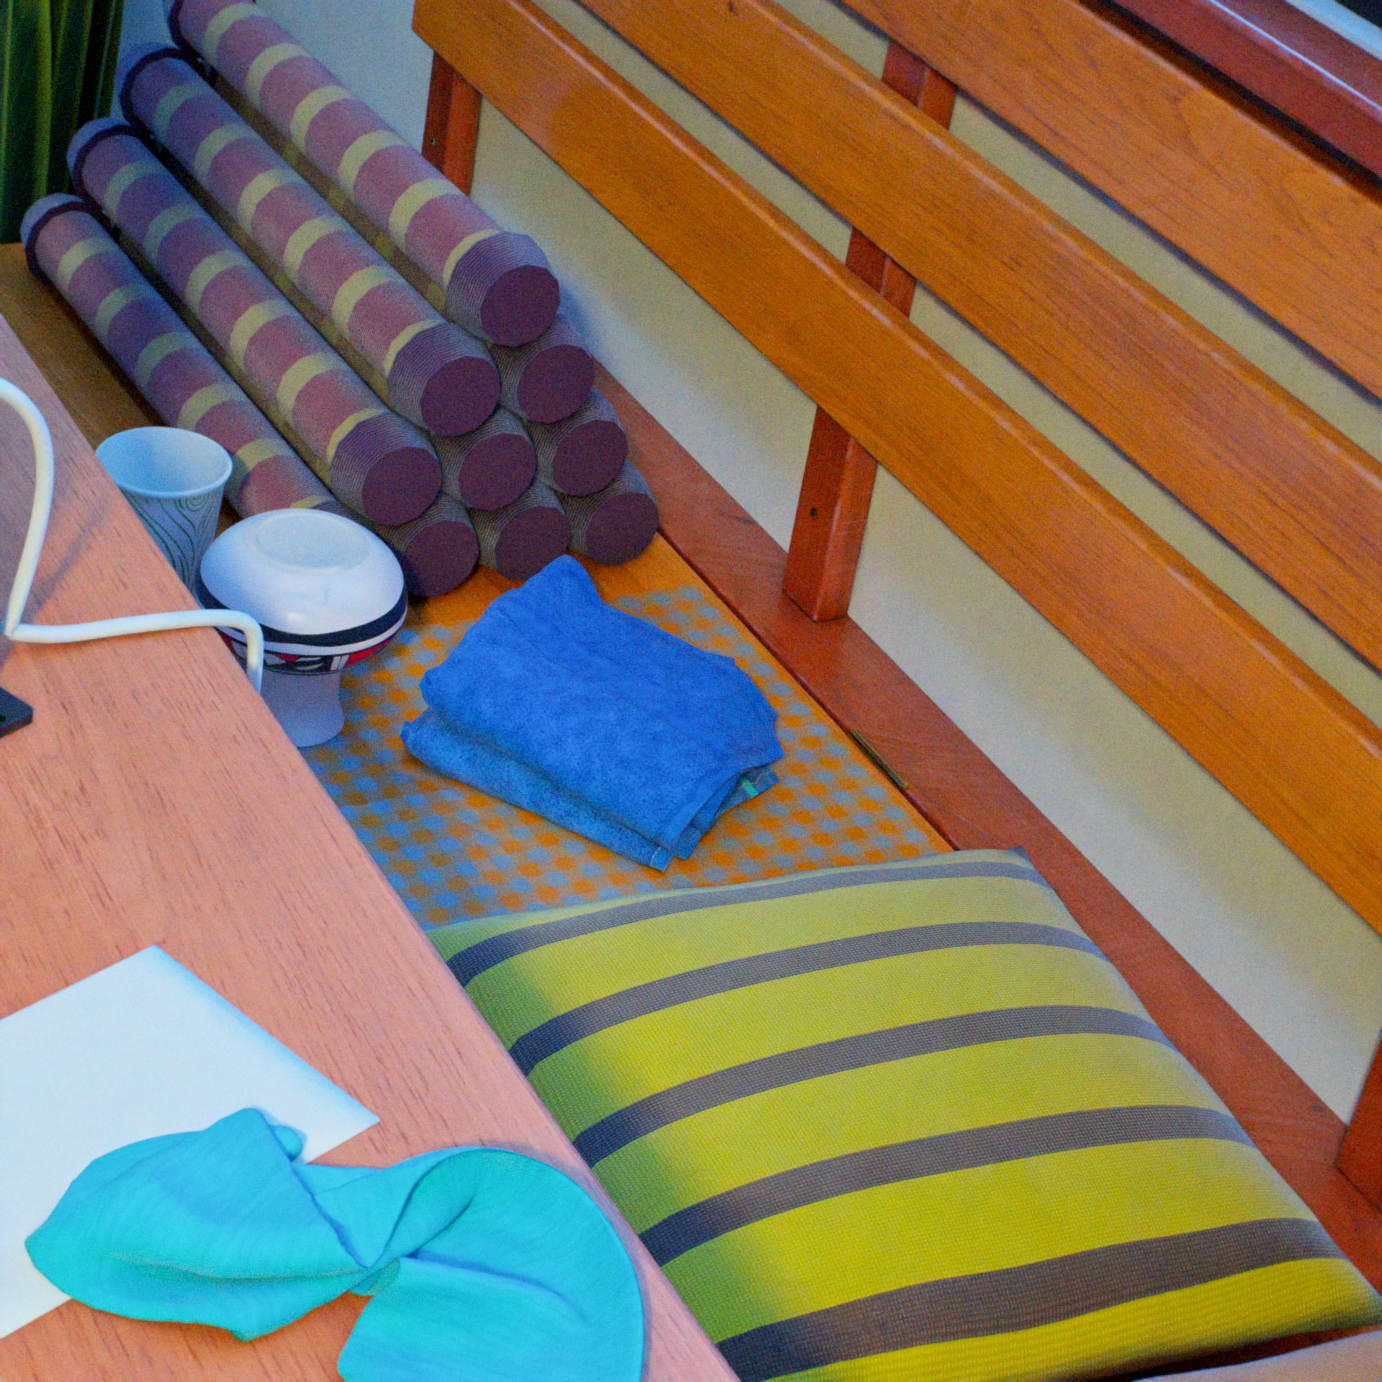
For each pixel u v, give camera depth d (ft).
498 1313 2.901
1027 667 5.758
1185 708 5.085
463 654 5.474
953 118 5.690
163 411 6.325
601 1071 4.471
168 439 5.744
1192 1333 4.360
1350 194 4.529
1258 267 4.743
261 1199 2.941
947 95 5.619
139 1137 3.074
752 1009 4.568
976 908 4.905
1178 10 4.771
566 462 6.014
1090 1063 4.593
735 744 5.462
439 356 5.728
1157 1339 4.336
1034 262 5.264
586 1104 4.436
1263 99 4.909
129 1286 2.879
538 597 5.659
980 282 5.416
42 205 6.866
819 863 5.500
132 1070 3.157
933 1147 4.364
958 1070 4.504
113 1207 2.878
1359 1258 4.817
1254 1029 5.310
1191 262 5.142
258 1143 3.017
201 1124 3.108
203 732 3.709
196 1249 2.866
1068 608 5.335
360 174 6.062
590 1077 4.467
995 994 4.674
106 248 6.724
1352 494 4.633
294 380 6.012
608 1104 4.424
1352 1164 4.961
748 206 6.081
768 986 4.617
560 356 5.856
